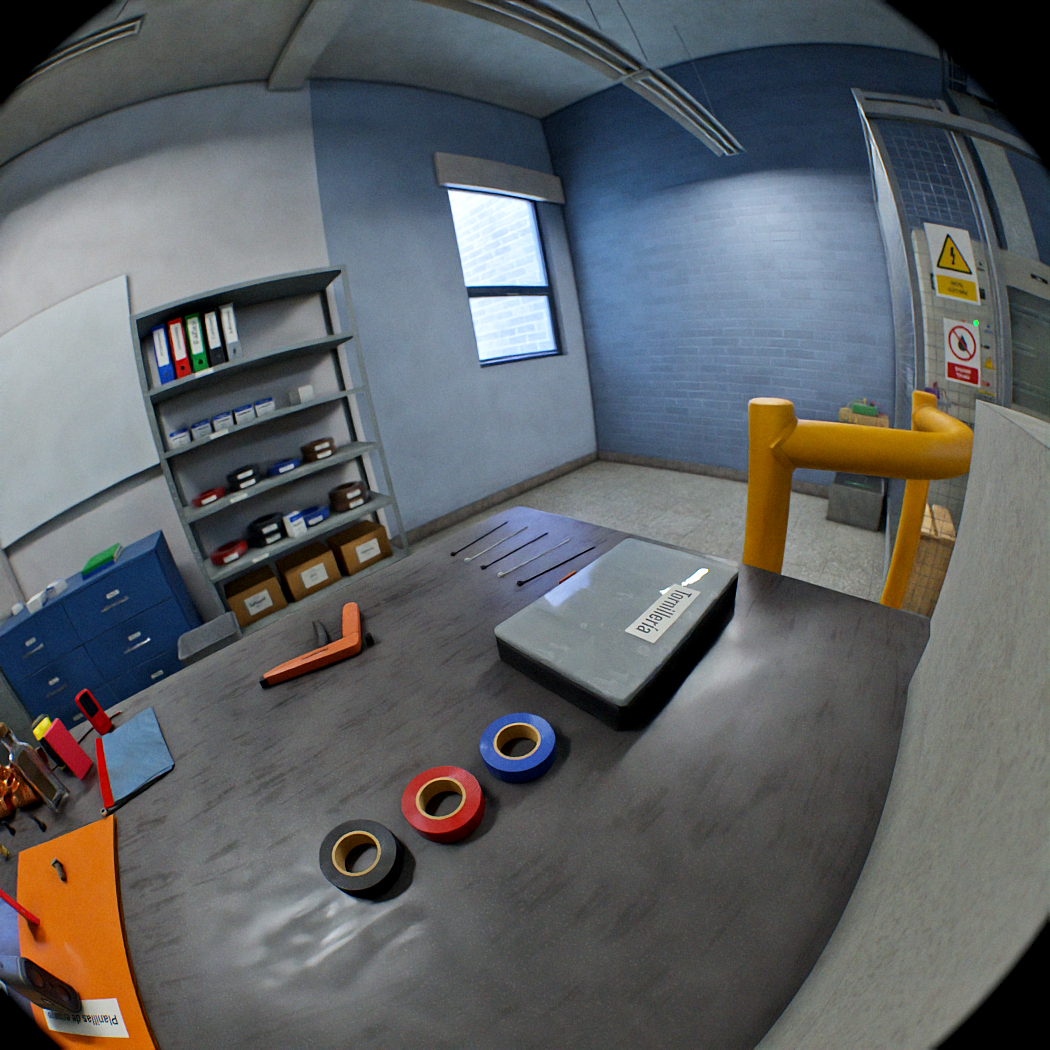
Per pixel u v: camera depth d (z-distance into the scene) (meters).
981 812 0.052
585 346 3.779
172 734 0.399
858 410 1.995
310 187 1.840
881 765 0.221
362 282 2.310
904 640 0.328
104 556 1.416
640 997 0.138
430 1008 0.148
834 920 0.131
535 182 2.833
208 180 1.398
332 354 2.333
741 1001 0.110
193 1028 0.080
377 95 1.766
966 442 0.376
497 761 0.327
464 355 2.965
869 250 1.493
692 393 3.159
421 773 0.324
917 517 0.745
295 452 2.352
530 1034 0.126
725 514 2.629
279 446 2.275
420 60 1.529
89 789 0.288
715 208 2.196
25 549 1.257
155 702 0.458
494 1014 0.143
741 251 2.249
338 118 1.705
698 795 0.272
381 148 2.002
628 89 1.952
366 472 2.703
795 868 0.184
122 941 0.125
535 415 3.568
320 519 2.265
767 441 0.552
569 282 3.458
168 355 1.451
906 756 0.193
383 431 2.710
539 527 0.804
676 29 1.023
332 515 2.354
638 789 0.293
